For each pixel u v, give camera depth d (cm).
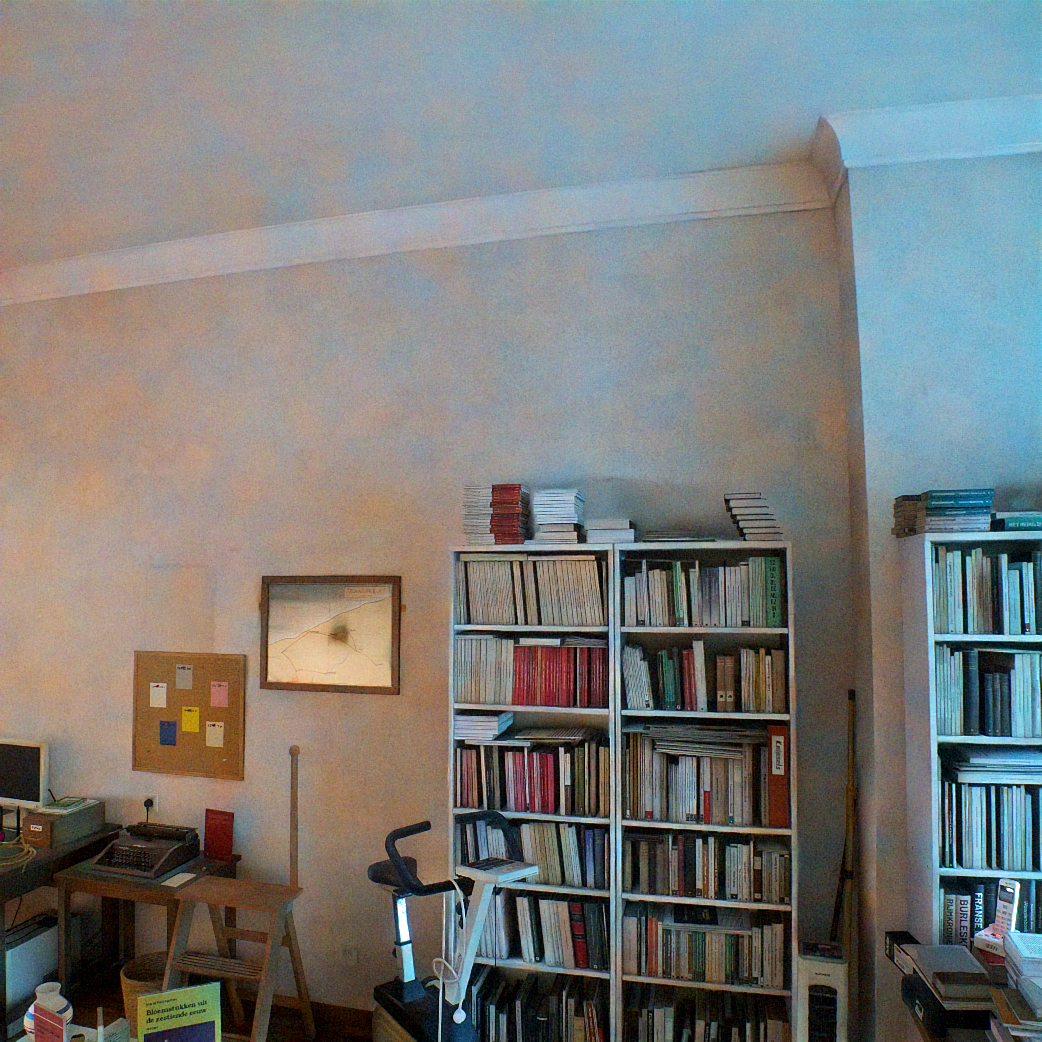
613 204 306.9
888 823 239.4
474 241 322.1
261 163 285.7
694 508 292.0
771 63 228.3
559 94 245.6
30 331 378.9
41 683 359.0
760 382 289.9
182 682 338.2
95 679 351.4
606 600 268.6
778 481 285.4
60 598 360.2
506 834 255.1
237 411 344.4
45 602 362.2
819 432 283.2
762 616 255.4
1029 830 203.7
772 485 285.8
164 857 296.9
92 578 356.4
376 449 326.0
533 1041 261.7
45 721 356.7
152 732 340.2
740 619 256.8
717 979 248.7
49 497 366.8
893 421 249.3
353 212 326.5
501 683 275.2
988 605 211.6
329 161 285.4
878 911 237.7
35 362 376.3
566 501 271.9
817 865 270.6
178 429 351.4
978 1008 176.2
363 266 335.1
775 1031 242.5
